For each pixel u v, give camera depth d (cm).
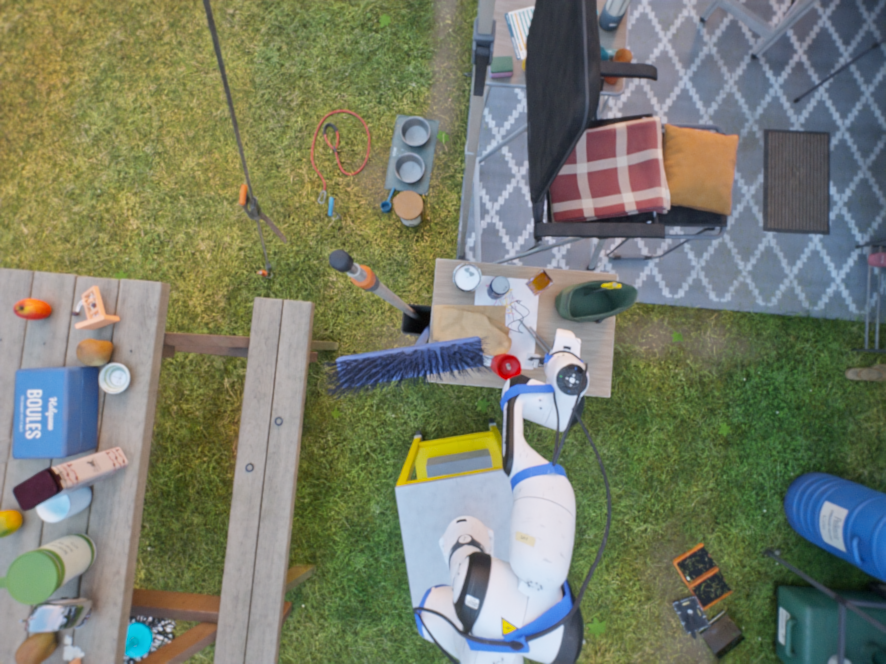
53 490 87.1
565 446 179.8
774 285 183.3
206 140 187.0
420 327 182.4
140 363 108.0
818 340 182.4
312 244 184.5
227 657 132.8
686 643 175.3
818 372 181.7
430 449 158.1
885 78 188.3
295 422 136.8
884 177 185.8
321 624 175.7
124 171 186.2
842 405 179.0
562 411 73.7
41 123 187.0
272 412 137.0
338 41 189.6
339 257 42.1
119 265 183.9
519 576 52.3
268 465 136.0
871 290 183.1
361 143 186.9
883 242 184.2
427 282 183.5
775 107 187.7
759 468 178.4
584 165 136.9
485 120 187.2
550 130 82.6
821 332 182.6
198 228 184.9
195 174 186.2
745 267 183.5
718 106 187.5
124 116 187.2
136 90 188.3
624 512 178.1
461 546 97.6
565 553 51.7
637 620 175.9
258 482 135.7
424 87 188.3
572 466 179.4
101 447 106.8
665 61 188.8
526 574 50.8
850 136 186.9
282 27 188.2
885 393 181.2
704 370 181.7
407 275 183.8
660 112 187.5
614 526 178.0
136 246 181.4
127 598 106.8
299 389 137.4
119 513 105.9
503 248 184.1
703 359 181.8
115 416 107.3
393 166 186.1
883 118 187.5
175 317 182.7
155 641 172.9
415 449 151.3
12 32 189.5
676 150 135.3
